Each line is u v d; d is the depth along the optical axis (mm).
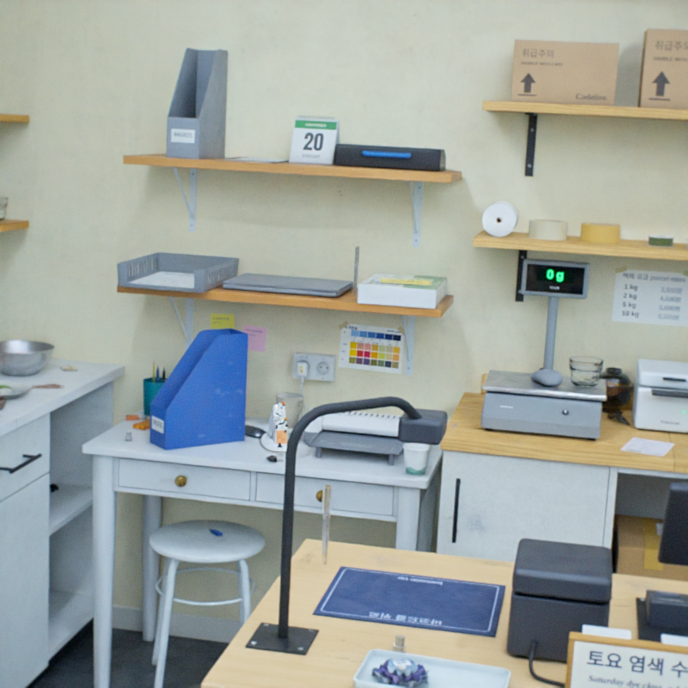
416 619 1924
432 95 3583
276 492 3385
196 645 3953
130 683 3668
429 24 3551
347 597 1999
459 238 3636
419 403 3741
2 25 3797
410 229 3659
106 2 3723
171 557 3480
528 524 3160
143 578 3933
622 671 1586
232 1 3649
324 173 3407
